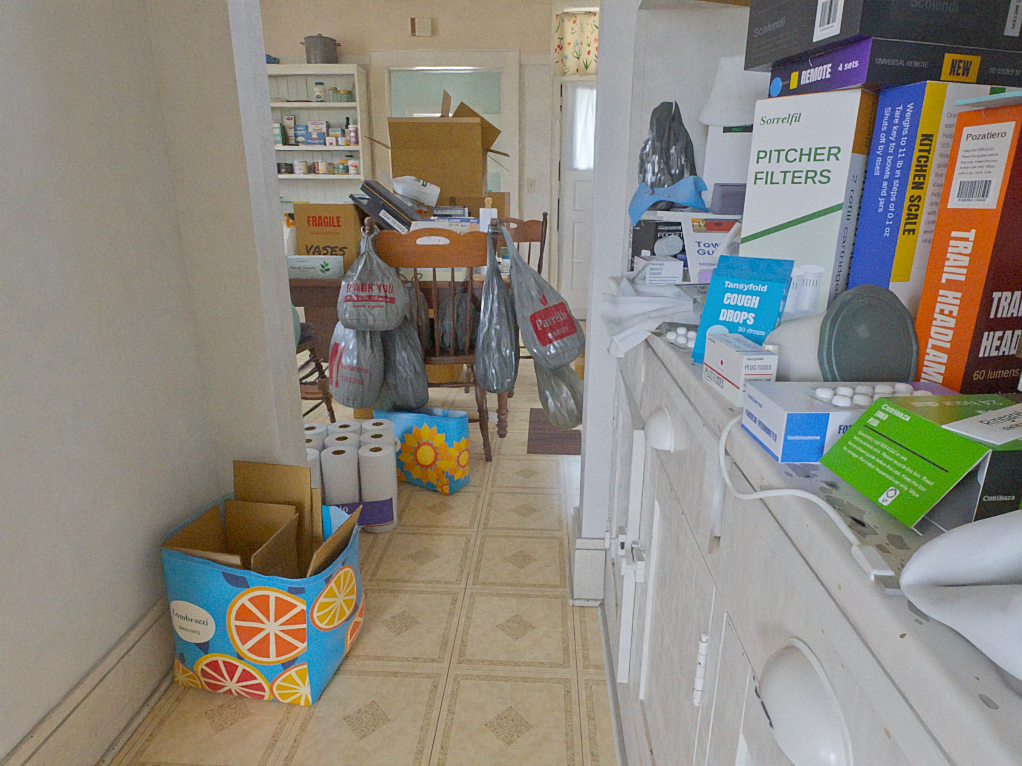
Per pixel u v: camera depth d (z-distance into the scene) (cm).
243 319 146.7
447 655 145.0
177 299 140.5
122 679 121.7
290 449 162.9
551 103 495.7
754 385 44.7
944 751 24.4
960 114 46.0
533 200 521.7
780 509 36.9
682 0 116.1
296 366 165.8
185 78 131.4
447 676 138.6
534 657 144.6
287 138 509.4
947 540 24.9
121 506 123.0
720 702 57.9
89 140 112.5
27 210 99.4
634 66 124.6
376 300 207.9
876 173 54.2
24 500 99.9
